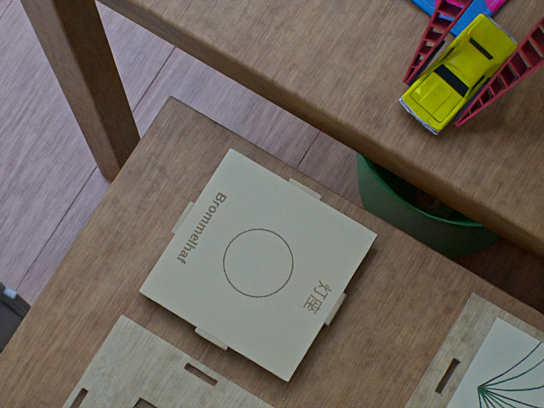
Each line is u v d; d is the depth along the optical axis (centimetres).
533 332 86.1
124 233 88.3
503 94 84.8
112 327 87.1
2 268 159.2
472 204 84.2
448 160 84.0
